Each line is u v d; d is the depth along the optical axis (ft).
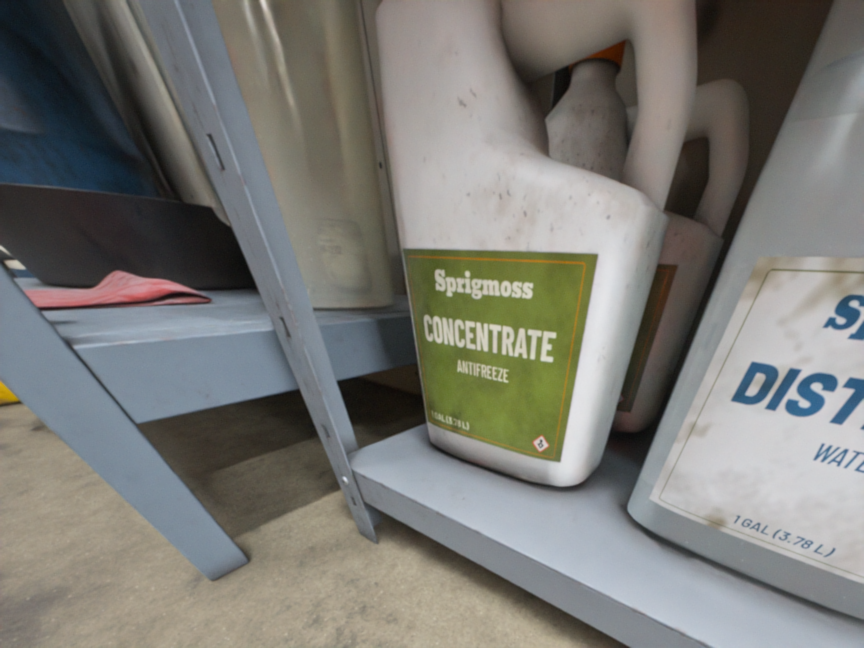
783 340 0.425
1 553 1.062
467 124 0.520
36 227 1.249
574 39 0.478
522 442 0.809
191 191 2.609
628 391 1.074
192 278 1.537
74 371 0.627
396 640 0.873
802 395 0.441
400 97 0.541
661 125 0.473
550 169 0.493
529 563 0.695
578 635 0.907
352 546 1.154
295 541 1.162
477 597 0.997
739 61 0.899
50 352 0.597
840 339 0.392
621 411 1.125
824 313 0.390
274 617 0.914
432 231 0.627
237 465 1.566
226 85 0.532
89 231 1.286
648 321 0.932
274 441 1.784
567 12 0.460
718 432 0.531
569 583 0.654
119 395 0.686
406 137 0.567
